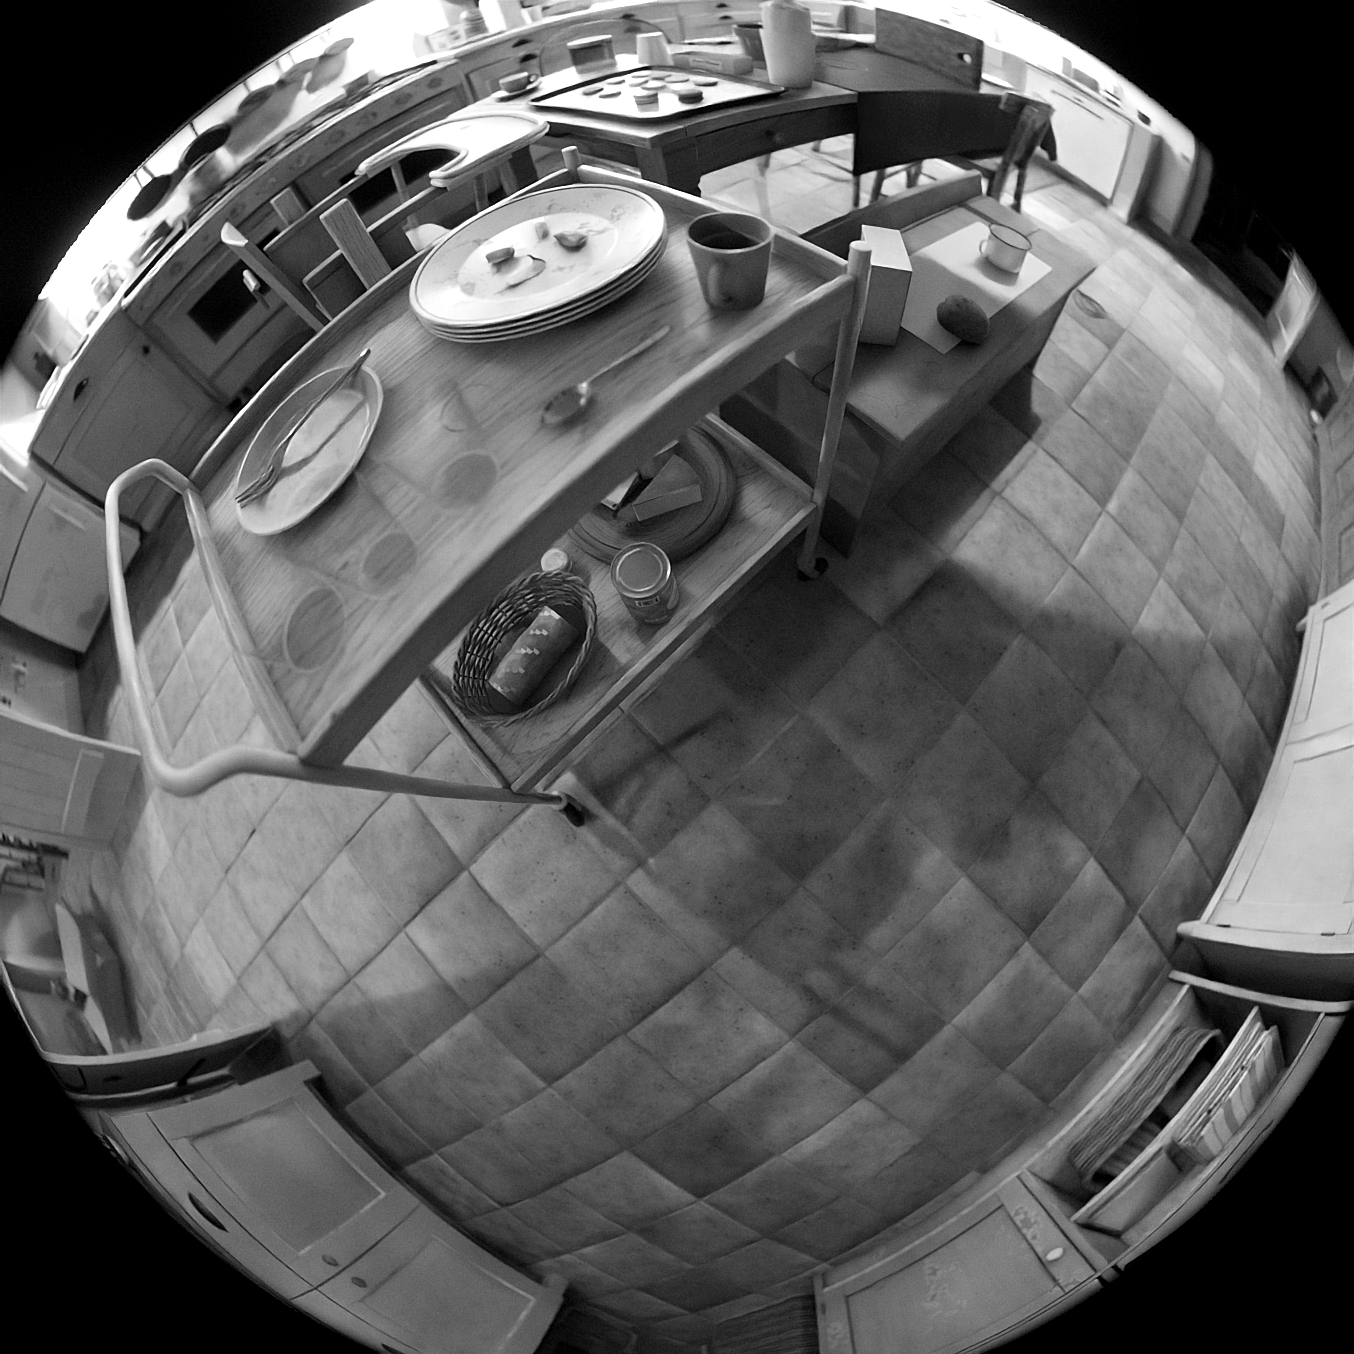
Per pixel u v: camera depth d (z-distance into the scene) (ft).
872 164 2.616
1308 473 3.460
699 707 3.674
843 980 3.213
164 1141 1.051
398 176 2.206
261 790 3.868
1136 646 3.430
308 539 1.416
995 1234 1.774
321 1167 2.231
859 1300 1.824
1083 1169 1.883
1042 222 4.585
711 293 1.267
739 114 1.820
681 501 2.765
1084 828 3.218
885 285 2.018
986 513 3.766
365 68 2.549
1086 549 3.629
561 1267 2.692
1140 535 3.602
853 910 3.310
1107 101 2.004
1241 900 2.263
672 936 3.384
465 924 3.507
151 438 4.021
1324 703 2.211
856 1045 3.092
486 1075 3.244
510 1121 3.141
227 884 3.721
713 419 2.890
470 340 1.419
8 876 2.859
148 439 3.985
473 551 1.336
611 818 3.579
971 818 3.347
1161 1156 1.286
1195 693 3.280
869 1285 1.974
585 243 1.453
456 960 3.457
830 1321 1.659
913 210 2.575
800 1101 3.031
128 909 3.777
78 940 3.356
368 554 1.374
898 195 2.458
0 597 2.382
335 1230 1.662
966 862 3.289
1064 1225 1.345
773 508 2.844
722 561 2.808
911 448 2.925
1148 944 2.920
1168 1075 1.955
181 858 3.825
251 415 1.541
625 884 3.494
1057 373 3.994
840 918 3.314
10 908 2.609
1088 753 3.326
